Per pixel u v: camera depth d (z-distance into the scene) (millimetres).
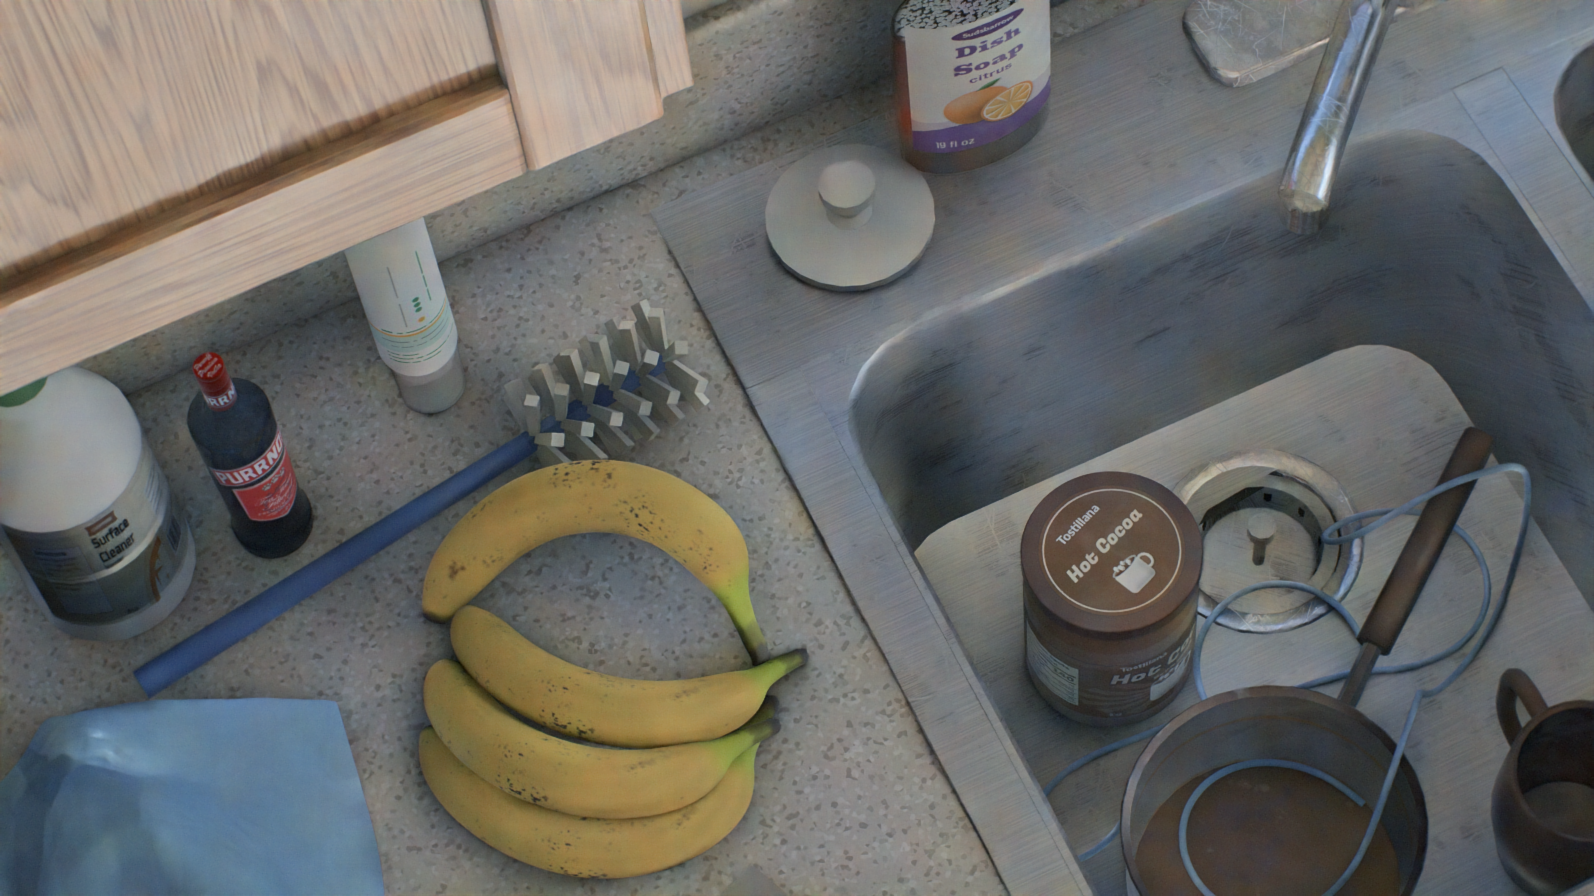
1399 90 1743
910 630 1610
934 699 1591
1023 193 1727
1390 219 1792
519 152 1147
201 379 1527
